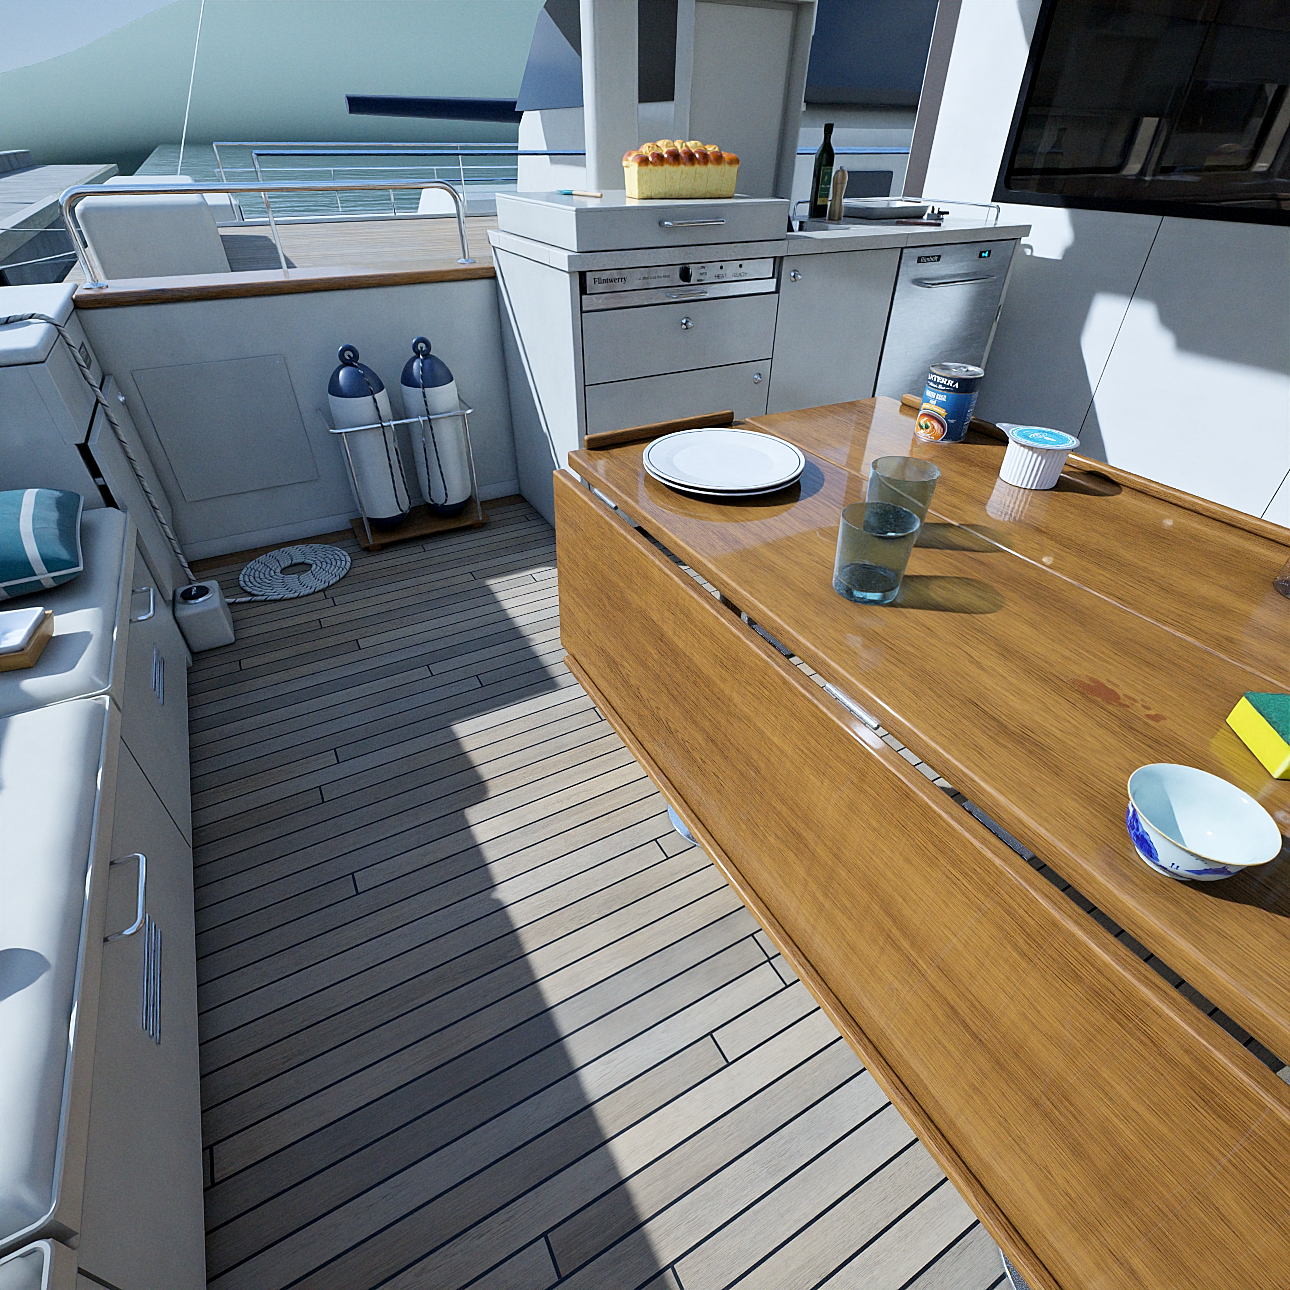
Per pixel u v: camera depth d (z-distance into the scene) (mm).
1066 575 833
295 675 1810
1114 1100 497
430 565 2278
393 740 1619
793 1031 1098
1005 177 2608
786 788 773
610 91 2265
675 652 929
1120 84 3104
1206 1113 438
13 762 915
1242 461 2219
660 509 972
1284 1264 419
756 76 2387
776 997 1141
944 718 625
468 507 2543
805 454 1145
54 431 1460
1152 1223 496
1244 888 485
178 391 2027
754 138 2502
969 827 561
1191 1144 453
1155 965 1190
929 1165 955
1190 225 2162
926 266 2355
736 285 2048
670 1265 869
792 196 4921
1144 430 2441
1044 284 2595
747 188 2593
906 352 2520
